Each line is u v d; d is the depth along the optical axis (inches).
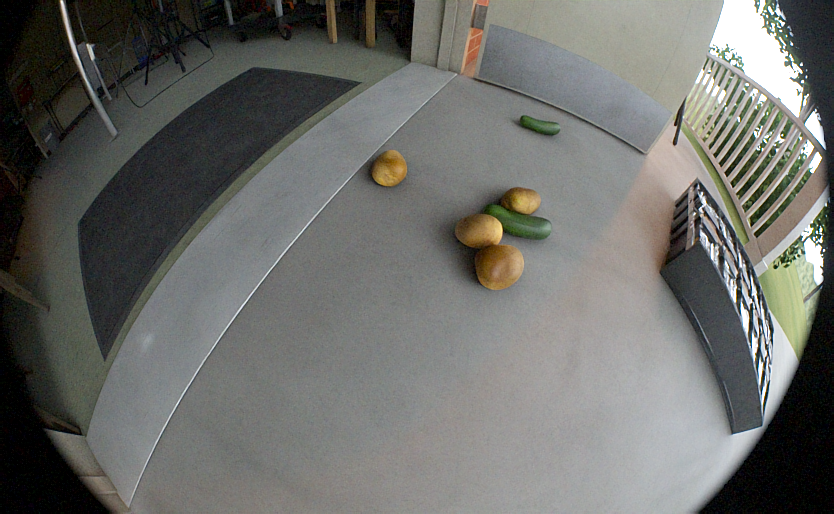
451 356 12.51
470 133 25.84
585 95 28.61
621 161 26.45
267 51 46.60
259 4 92.29
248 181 19.94
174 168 20.53
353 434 9.28
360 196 19.52
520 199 17.03
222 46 60.07
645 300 13.89
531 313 14.12
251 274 14.53
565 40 24.23
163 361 9.07
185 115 28.26
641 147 28.46
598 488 4.54
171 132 25.37
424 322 13.80
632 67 21.05
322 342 12.58
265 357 11.45
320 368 11.58
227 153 22.06
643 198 22.07
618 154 27.50
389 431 9.56
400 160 19.04
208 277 13.85
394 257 16.43
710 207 15.20
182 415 7.22
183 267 13.91
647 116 24.40
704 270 10.14
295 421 9.29
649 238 18.16
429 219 18.51
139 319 10.23
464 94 31.98
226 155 21.86
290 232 16.87
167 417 6.49
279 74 35.20
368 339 12.97
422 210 18.99
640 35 16.92
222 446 6.87
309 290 14.53
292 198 18.81
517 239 17.74
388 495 6.75
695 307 10.95
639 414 7.68
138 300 11.25
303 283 14.78
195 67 47.28
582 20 20.69
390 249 16.79
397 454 8.64
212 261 14.67
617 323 13.01
